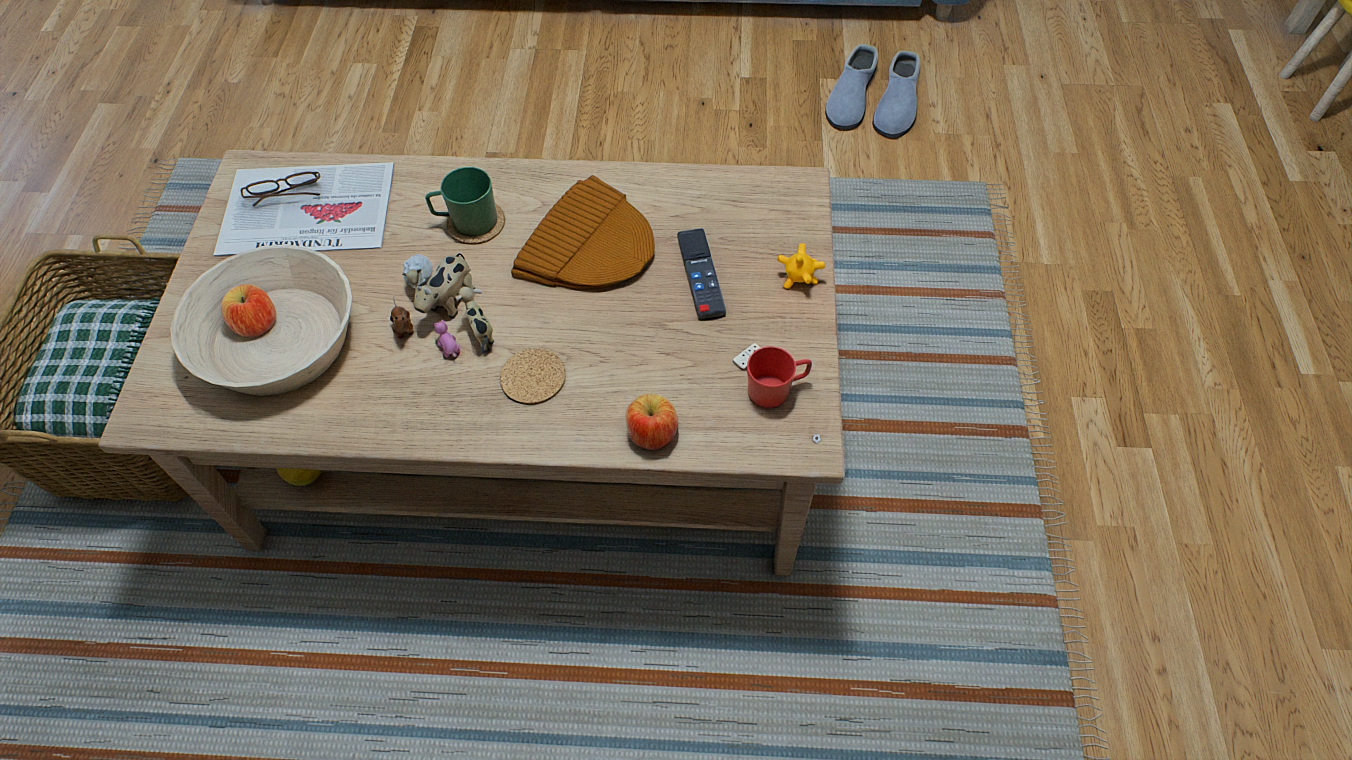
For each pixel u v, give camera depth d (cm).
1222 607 173.0
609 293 154.9
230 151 173.8
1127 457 189.8
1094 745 160.3
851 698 164.4
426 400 144.2
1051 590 174.6
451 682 166.7
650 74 253.9
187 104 249.7
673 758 159.4
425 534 182.0
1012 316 209.1
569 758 159.6
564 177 169.2
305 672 168.0
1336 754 159.1
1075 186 230.0
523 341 149.9
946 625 171.2
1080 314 209.2
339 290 149.7
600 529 182.1
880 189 229.4
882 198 227.8
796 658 168.3
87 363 175.9
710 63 256.0
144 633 172.1
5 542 182.1
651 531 181.8
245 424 142.3
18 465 173.4
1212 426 193.5
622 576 176.9
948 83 250.6
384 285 156.4
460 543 180.9
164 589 176.6
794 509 152.4
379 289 155.9
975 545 179.4
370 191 167.4
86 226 226.8
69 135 243.8
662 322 151.6
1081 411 195.7
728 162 235.8
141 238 224.3
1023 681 165.6
